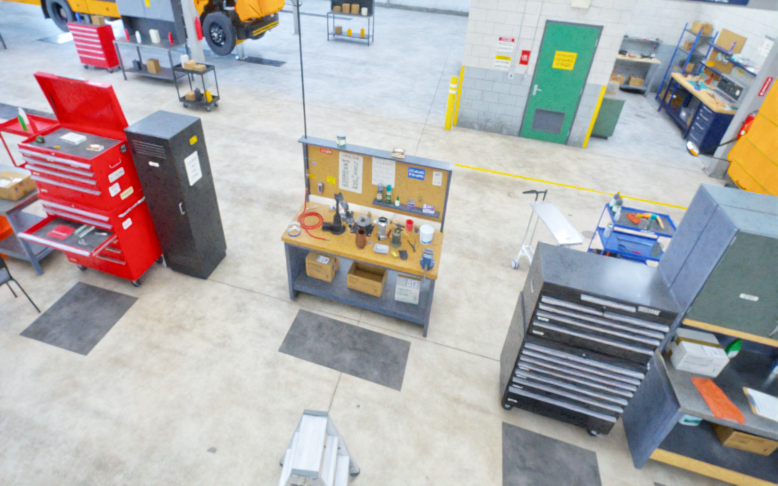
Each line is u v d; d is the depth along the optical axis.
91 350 4.141
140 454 3.386
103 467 3.293
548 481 3.388
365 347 4.345
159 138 3.978
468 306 4.902
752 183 5.093
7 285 4.506
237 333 4.405
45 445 3.401
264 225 5.945
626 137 9.282
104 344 4.205
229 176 6.980
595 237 6.158
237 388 3.900
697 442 3.494
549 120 8.626
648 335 2.957
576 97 8.221
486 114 8.921
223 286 4.942
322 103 9.925
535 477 3.407
